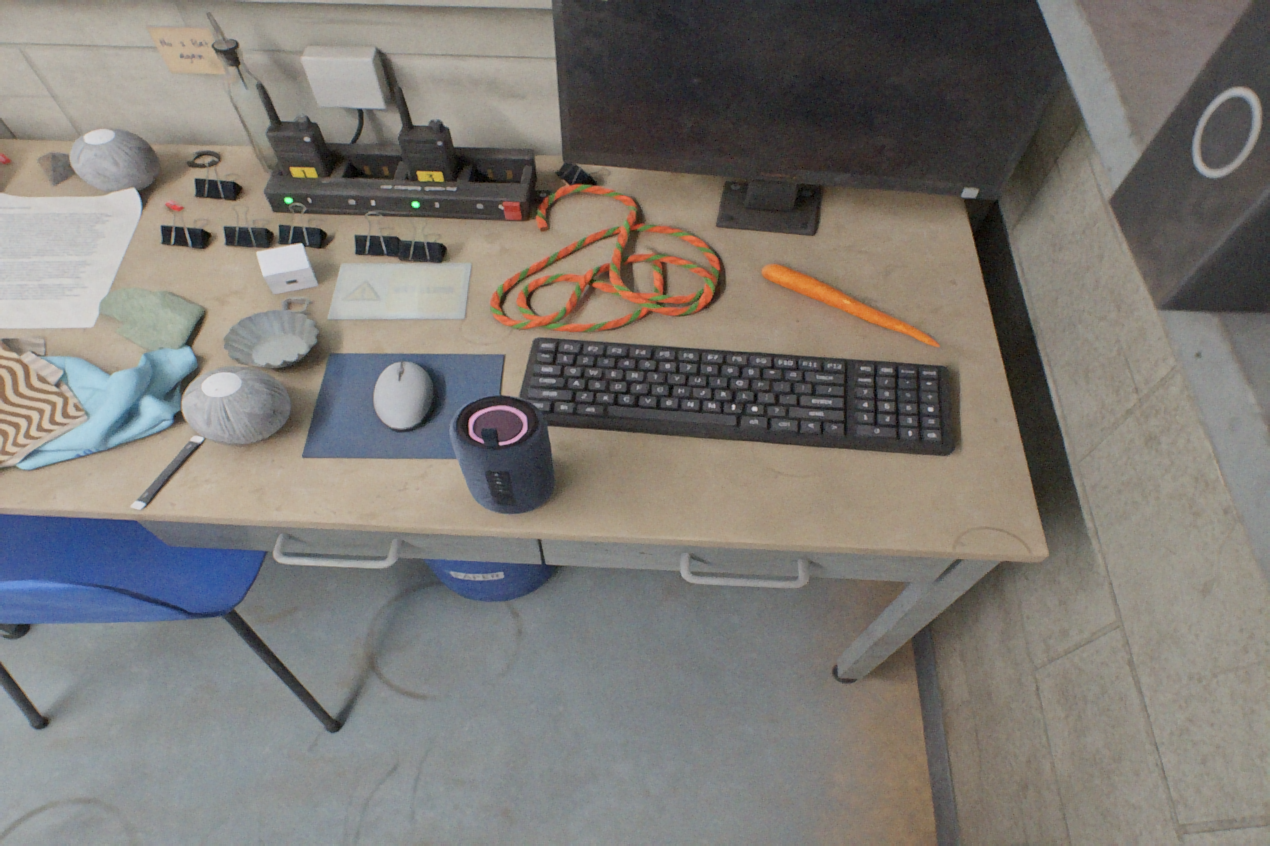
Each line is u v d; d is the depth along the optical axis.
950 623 1.402
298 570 1.664
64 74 1.222
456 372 1.036
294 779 1.440
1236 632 0.738
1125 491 0.923
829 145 1.051
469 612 1.612
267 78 1.209
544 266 1.139
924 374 1.004
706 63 0.973
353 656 1.564
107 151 1.166
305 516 0.924
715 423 0.970
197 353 1.059
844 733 1.480
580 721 1.494
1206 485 0.791
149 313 1.084
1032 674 1.105
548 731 1.484
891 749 1.464
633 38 0.957
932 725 1.438
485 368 1.039
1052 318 1.121
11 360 1.019
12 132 1.326
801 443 0.969
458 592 1.608
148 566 1.202
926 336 1.057
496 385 1.024
